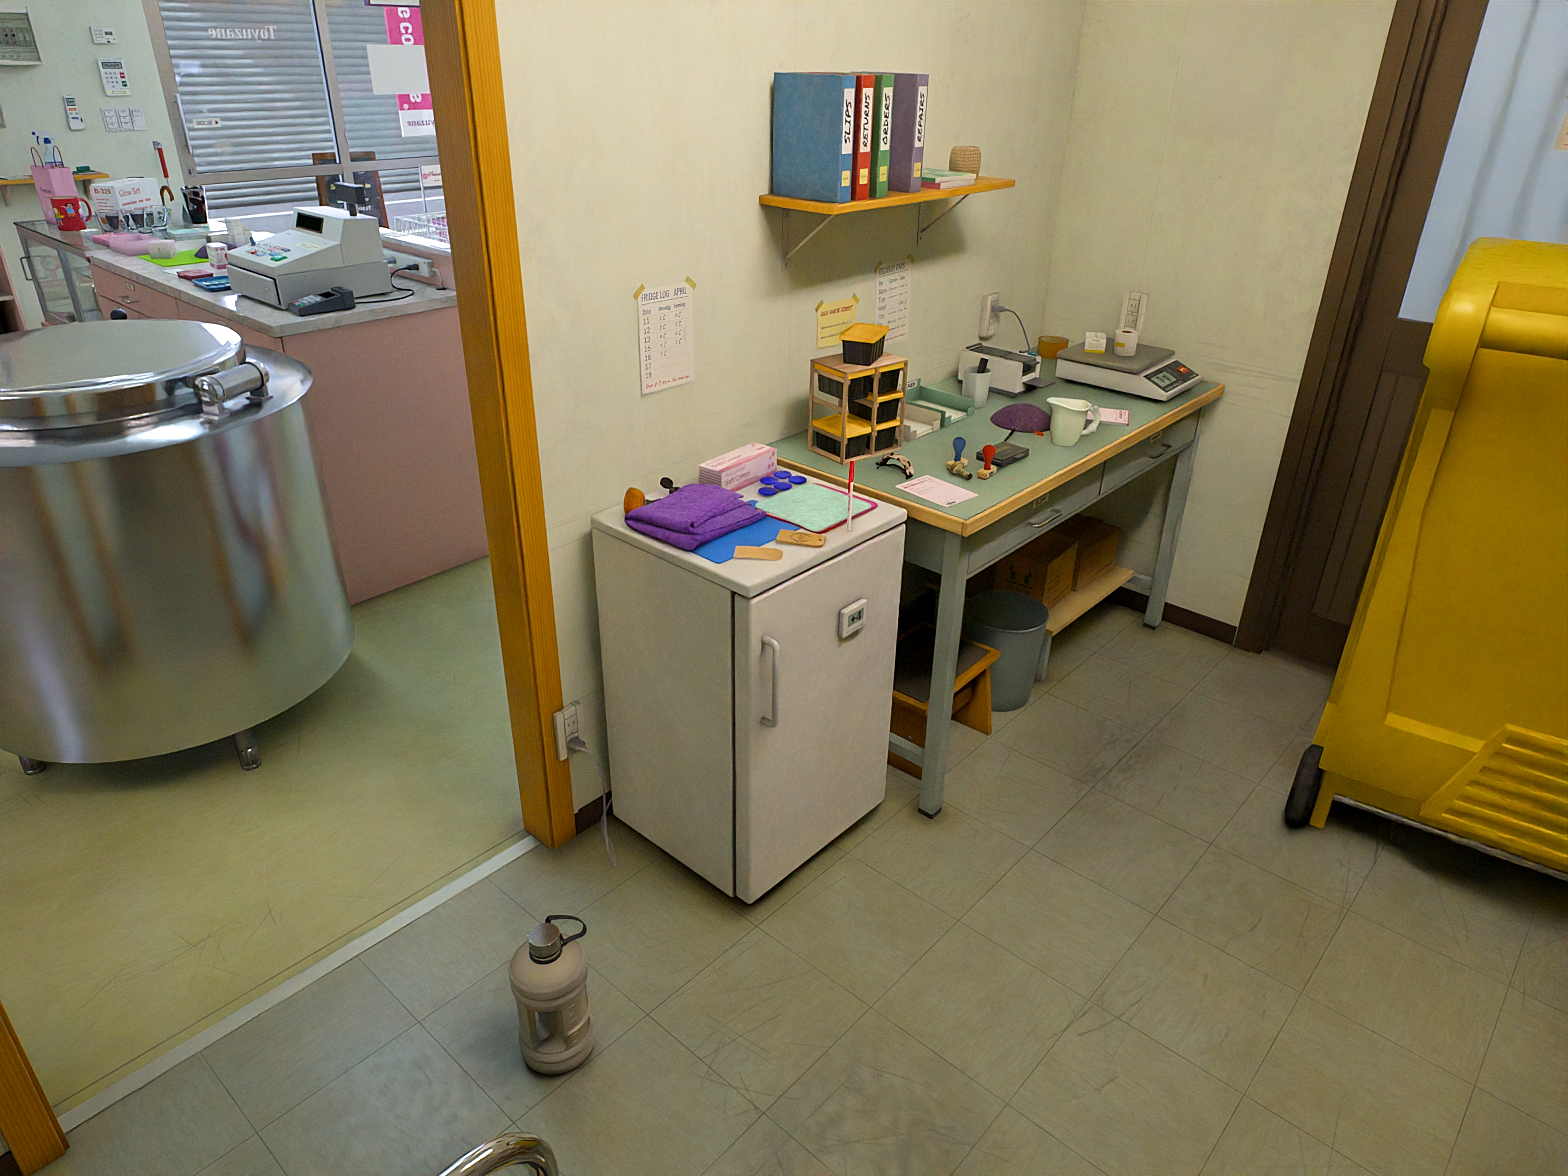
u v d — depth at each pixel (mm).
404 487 3376
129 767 2612
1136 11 2823
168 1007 1976
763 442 2479
